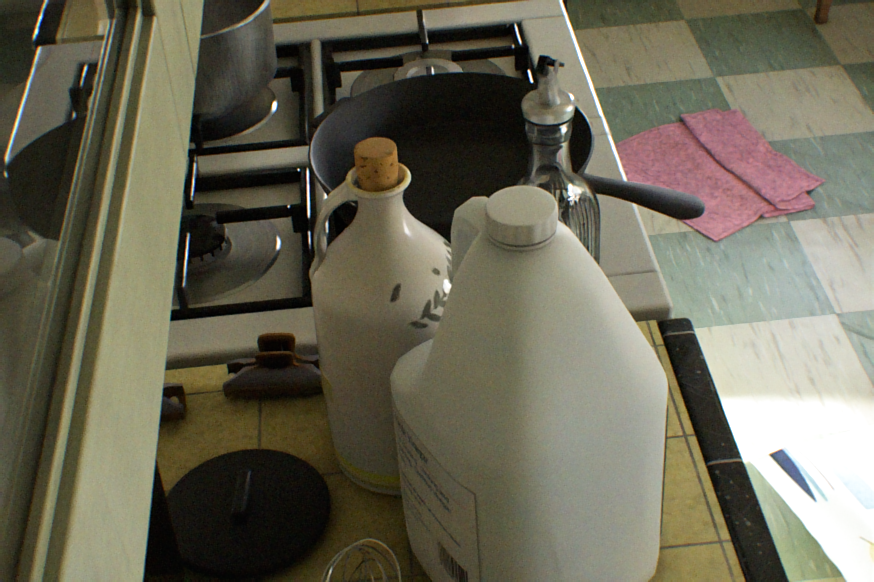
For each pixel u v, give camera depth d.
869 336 2.525
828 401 2.395
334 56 1.606
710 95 3.243
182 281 1.204
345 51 1.612
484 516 0.835
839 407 2.382
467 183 1.294
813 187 2.909
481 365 0.800
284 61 1.603
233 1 1.528
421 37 1.542
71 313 0.315
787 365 2.475
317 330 0.973
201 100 1.417
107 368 0.316
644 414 0.835
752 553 0.961
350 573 0.970
